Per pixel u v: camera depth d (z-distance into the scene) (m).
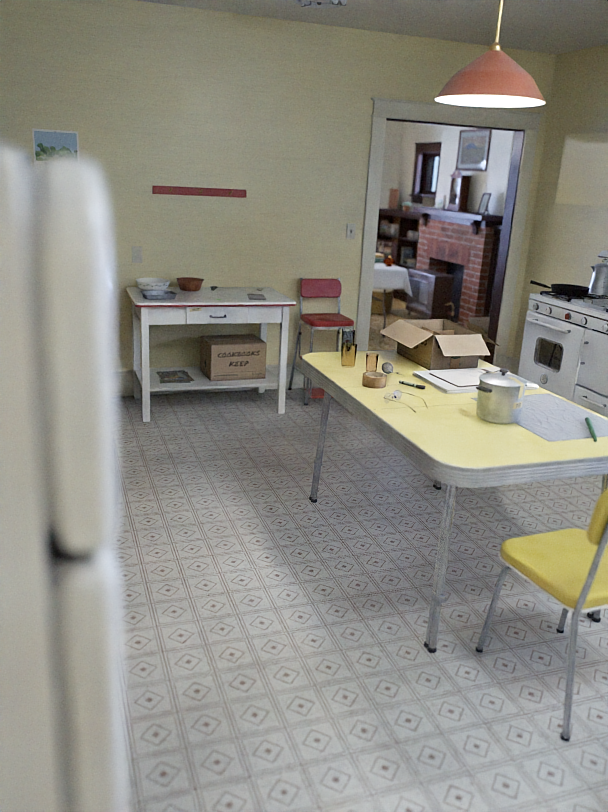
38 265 0.657
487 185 8.007
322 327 5.140
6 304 0.644
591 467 2.405
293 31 4.878
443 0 4.098
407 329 3.500
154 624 2.648
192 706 2.255
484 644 2.637
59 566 0.742
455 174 8.278
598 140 5.181
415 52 5.192
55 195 0.654
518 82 2.534
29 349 0.663
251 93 4.914
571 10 4.166
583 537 2.507
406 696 2.350
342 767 2.053
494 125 5.542
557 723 2.267
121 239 4.931
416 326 3.687
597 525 2.019
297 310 5.509
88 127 4.652
